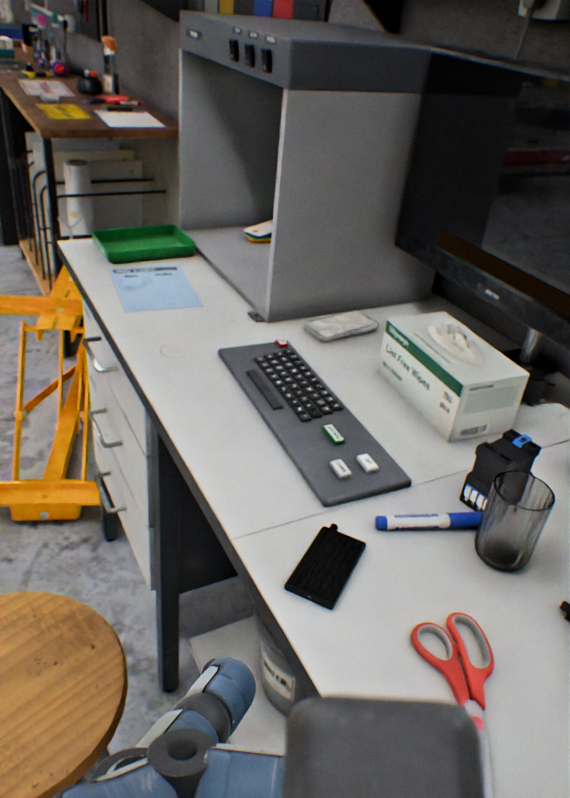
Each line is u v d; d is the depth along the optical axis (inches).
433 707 2.48
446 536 30.78
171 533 49.82
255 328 47.06
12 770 30.59
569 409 41.66
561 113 34.03
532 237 37.12
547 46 42.54
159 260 56.18
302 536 29.88
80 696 33.97
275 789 5.61
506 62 36.71
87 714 33.20
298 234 45.12
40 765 30.90
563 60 41.69
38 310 81.80
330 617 26.20
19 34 184.92
